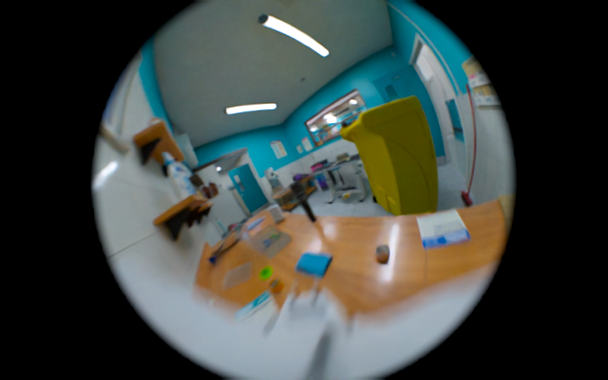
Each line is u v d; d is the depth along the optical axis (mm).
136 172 132
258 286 227
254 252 408
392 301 84
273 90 1733
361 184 1957
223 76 847
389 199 1024
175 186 309
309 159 3734
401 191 777
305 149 3636
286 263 293
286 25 448
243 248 470
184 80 497
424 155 638
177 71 332
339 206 2151
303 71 1474
